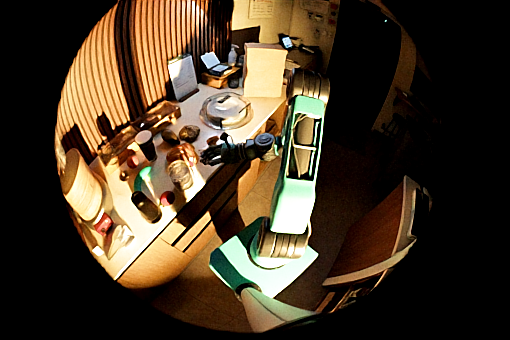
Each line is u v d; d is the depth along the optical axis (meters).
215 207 1.078
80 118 0.573
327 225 1.459
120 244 0.442
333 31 1.949
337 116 2.704
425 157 1.023
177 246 0.824
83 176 0.410
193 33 1.035
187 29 0.970
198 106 1.129
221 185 1.008
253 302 0.155
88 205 0.413
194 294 0.930
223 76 1.254
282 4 1.762
